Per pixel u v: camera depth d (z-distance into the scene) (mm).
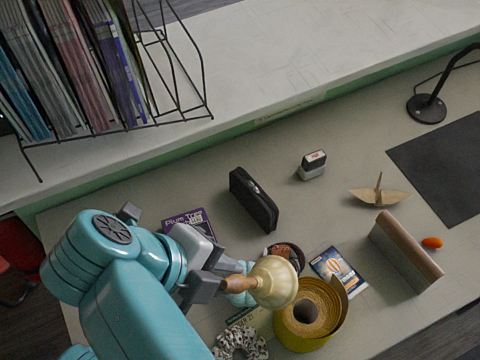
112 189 1017
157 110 810
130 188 1019
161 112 866
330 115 1137
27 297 1794
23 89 628
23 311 1765
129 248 405
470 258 939
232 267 567
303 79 915
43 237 955
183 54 949
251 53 952
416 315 876
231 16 1013
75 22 589
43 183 780
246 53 952
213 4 2743
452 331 1740
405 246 834
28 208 974
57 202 1003
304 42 971
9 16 562
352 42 972
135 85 723
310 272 919
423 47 974
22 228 1099
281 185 1027
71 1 755
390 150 1078
